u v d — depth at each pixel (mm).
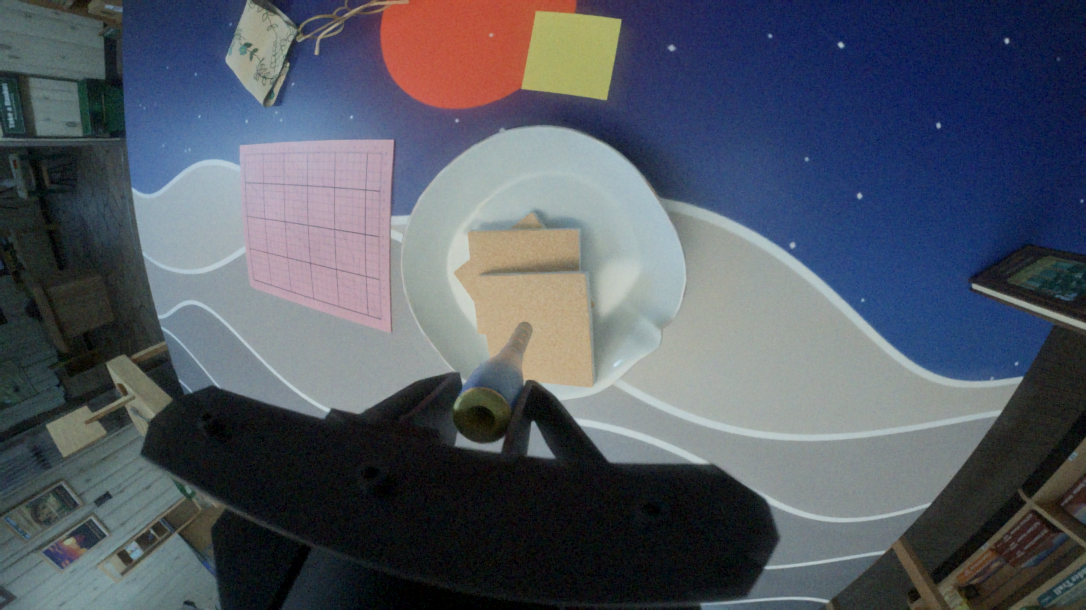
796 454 325
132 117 418
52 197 2807
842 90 206
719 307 297
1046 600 647
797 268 267
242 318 477
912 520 313
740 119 241
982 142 174
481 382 92
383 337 399
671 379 331
